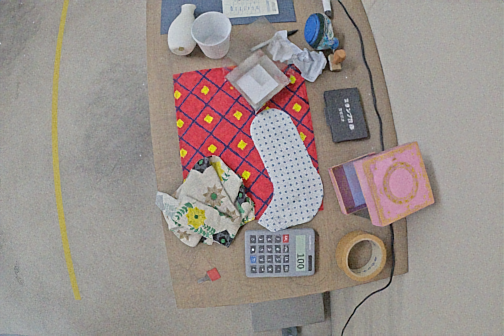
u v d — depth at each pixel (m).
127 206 1.527
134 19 1.561
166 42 0.633
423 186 0.401
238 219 0.594
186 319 1.502
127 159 1.534
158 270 1.513
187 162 0.619
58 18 1.577
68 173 1.539
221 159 0.618
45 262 1.526
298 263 0.595
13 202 1.542
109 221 1.526
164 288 1.510
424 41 0.429
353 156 0.618
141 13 1.562
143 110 1.541
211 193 0.600
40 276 1.524
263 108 0.620
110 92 1.549
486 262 0.330
